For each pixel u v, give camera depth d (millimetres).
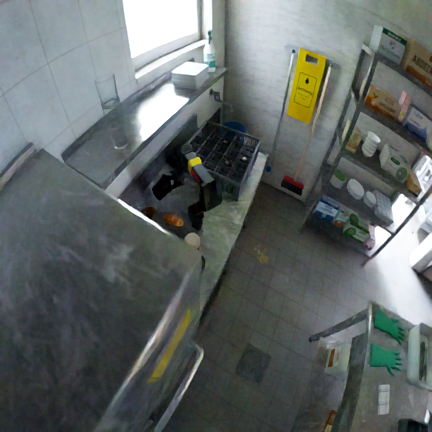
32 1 367
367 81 817
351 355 738
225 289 1789
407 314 1203
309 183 2061
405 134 776
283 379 1268
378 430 375
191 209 1052
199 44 1340
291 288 1705
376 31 684
